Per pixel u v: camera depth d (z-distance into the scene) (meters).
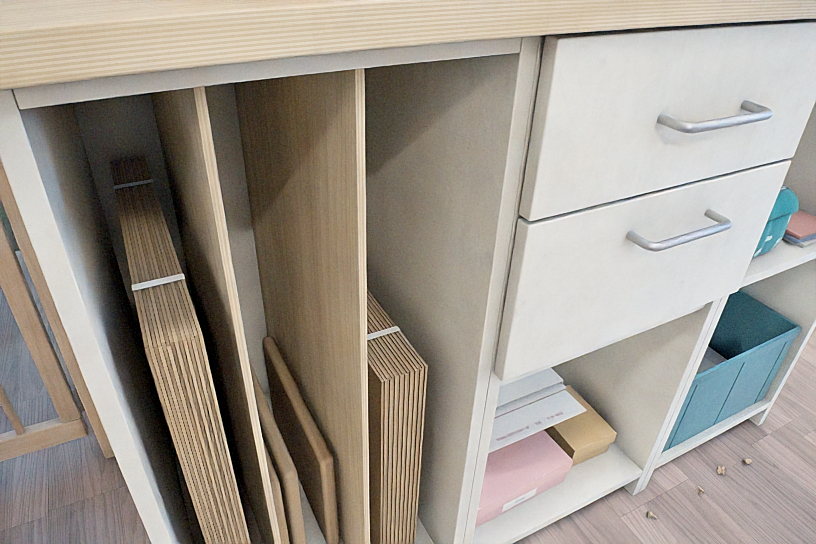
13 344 1.411
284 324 0.926
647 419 1.002
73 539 0.984
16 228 0.836
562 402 1.048
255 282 1.044
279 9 0.326
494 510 0.942
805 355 1.433
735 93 0.569
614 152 0.531
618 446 1.089
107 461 1.126
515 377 0.702
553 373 1.095
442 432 0.778
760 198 0.698
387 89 0.682
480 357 0.632
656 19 0.458
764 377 1.129
